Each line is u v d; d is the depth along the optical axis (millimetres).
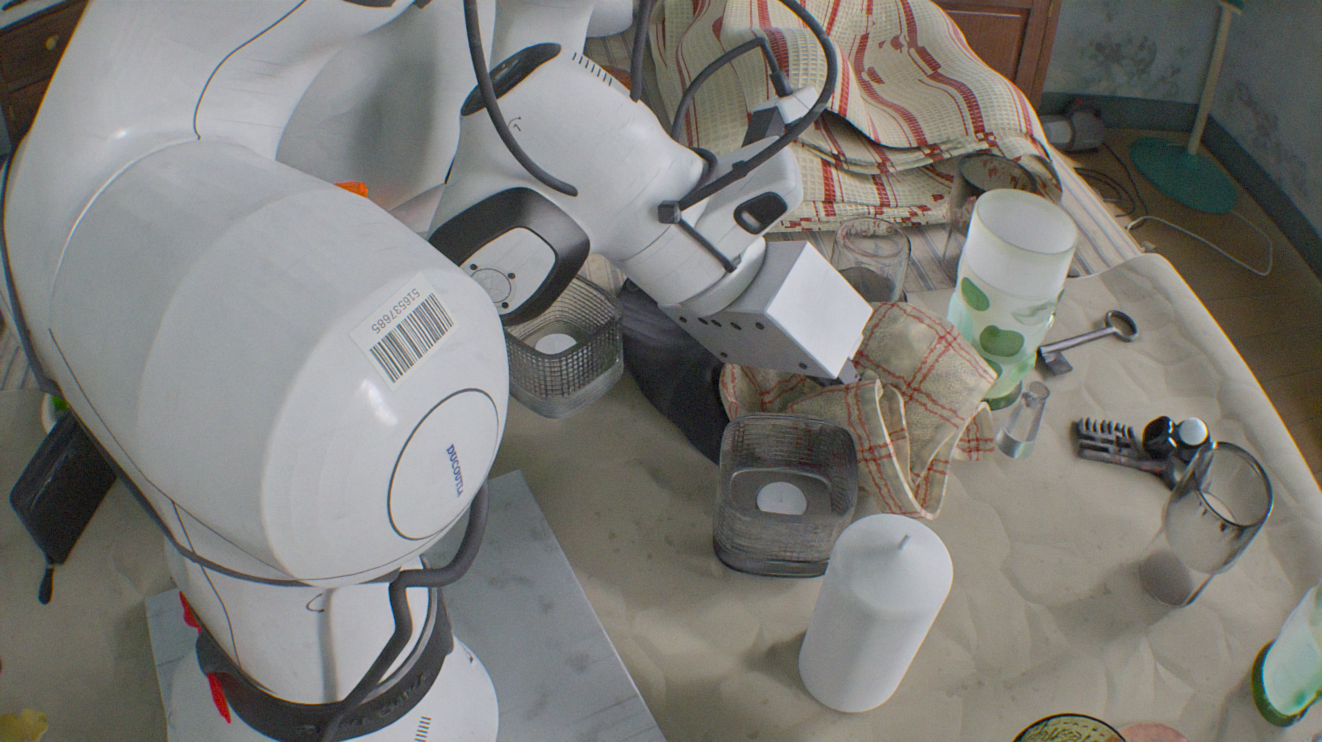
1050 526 632
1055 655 551
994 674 544
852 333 570
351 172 958
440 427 212
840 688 510
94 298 209
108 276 208
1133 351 776
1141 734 491
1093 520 634
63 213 224
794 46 914
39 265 225
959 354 653
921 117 946
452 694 446
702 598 592
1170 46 2150
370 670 315
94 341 208
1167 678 527
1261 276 1845
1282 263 1897
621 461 679
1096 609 576
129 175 228
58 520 567
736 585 600
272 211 212
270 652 329
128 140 236
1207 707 503
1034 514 641
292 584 259
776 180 517
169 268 201
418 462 209
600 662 537
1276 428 671
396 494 207
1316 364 1611
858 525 483
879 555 458
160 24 218
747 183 529
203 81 251
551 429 701
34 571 571
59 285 219
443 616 423
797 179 523
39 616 541
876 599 447
